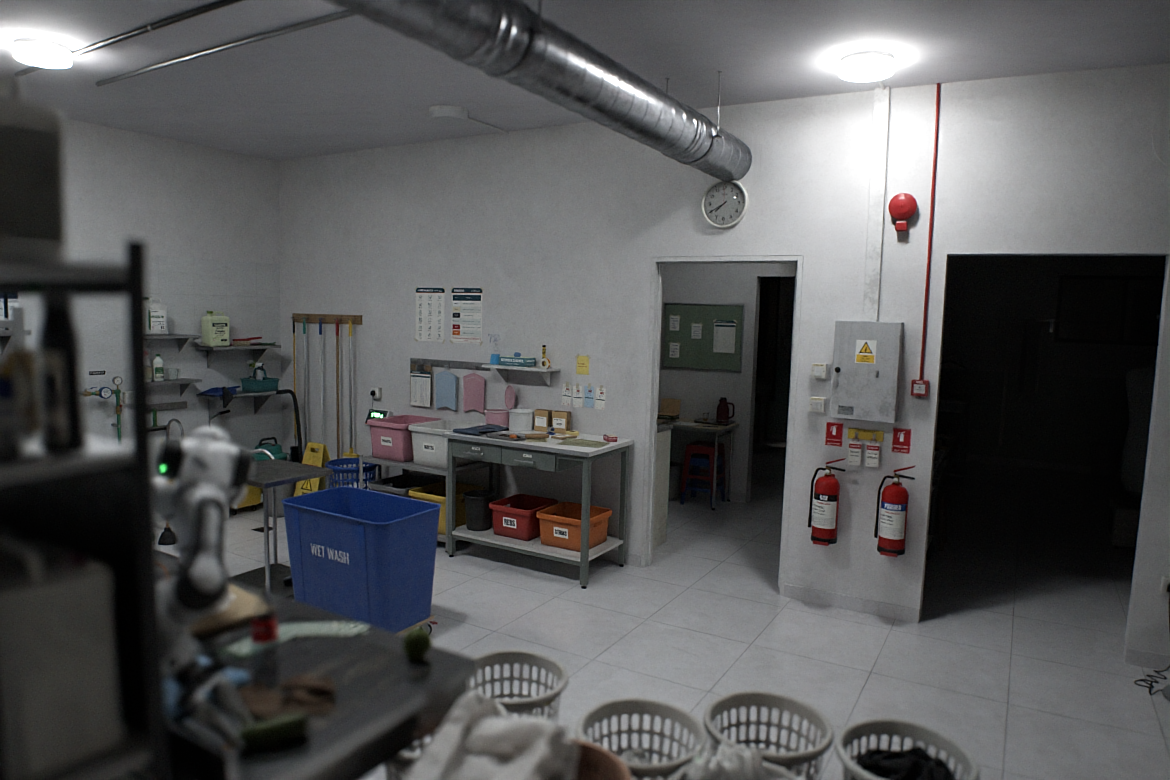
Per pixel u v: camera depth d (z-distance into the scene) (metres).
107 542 1.343
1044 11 3.029
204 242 6.211
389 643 1.976
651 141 3.652
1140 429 5.765
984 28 3.249
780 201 4.543
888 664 3.799
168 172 5.892
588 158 5.176
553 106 4.791
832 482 4.379
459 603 4.484
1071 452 8.995
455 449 5.215
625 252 5.092
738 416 7.104
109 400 5.632
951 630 4.232
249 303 6.619
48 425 1.166
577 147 5.212
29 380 1.217
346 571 3.705
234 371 6.543
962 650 3.970
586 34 3.520
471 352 5.819
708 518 6.535
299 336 6.800
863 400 4.287
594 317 5.252
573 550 4.927
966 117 3.998
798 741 2.601
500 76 2.659
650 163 4.949
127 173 5.616
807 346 4.532
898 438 4.309
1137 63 3.559
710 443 7.059
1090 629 4.254
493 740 1.650
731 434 7.083
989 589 4.902
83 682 1.225
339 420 6.620
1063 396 8.994
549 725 1.584
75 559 1.238
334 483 6.271
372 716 1.613
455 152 5.747
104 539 1.347
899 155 4.185
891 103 4.183
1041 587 4.948
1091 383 8.834
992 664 3.805
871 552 4.436
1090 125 3.714
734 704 2.651
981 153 3.977
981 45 3.454
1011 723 3.228
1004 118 3.907
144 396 1.229
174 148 5.916
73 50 3.784
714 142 4.054
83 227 5.376
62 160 1.158
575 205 5.257
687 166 4.822
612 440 5.041
